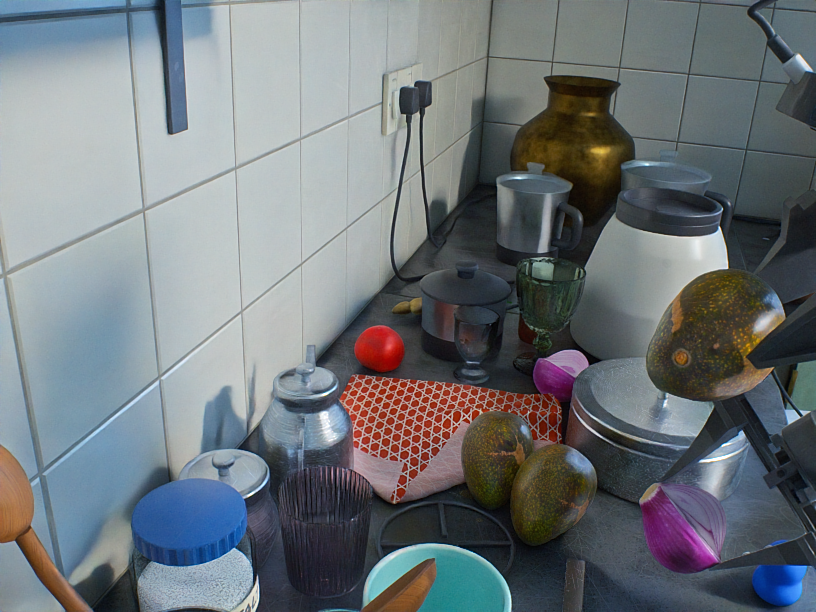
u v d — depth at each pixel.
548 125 1.556
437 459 0.839
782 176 1.716
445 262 1.403
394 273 1.336
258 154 0.784
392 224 1.240
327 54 0.911
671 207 1.051
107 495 0.621
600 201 1.572
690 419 0.797
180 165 0.651
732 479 0.790
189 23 0.630
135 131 0.585
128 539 0.660
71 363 0.554
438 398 0.960
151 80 0.593
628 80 1.735
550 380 0.931
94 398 0.586
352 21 0.970
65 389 0.552
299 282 0.938
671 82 1.711
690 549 0.604
